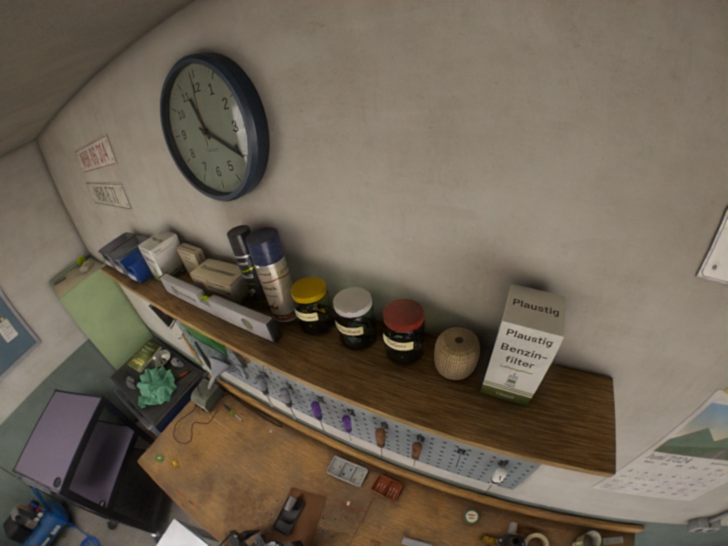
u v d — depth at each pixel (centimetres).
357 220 50.4
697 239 26.5
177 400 150.6
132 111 60.1
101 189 96.9
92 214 122.6
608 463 32.6
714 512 50.7
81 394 137.4
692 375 35.6
